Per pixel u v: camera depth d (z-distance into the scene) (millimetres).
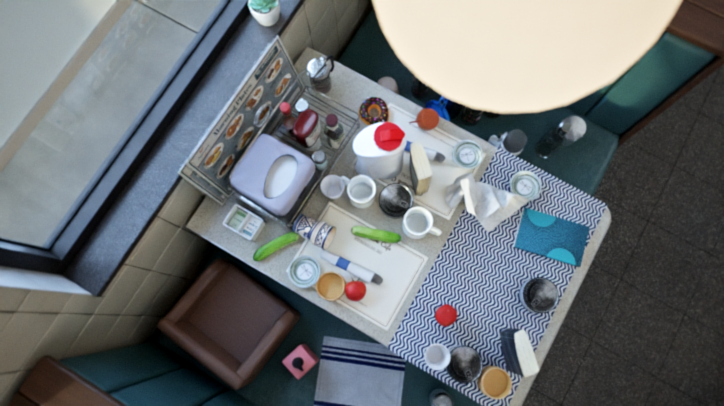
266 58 1373
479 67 370
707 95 2463
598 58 357
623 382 2173
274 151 1407
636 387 2169
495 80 376
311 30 1732
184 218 1590
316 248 1551
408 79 1988
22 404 1173
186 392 1489
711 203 2344
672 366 2187
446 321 1440
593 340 2212
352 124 1639
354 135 1631
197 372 1697
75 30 821
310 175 1414
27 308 1115
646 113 1745
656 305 2244
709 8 1390
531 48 346
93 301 1352
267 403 1728
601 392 2165
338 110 1613
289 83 1532
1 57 729
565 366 2189
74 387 1181
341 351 1763
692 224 2323
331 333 1777
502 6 330
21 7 718
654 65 1542
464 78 387
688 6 1391
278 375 1748
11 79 762
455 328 1496
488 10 334
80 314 1329
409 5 367
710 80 2479
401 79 1988
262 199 1377
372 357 1758
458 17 346
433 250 1548
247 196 1408
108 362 1390
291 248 1552
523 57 352
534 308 1463
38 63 790
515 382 1462
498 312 1506
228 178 1491
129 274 1455
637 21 343
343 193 1589
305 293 1522
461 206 1578
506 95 393
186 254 1749
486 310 1507
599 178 1901
